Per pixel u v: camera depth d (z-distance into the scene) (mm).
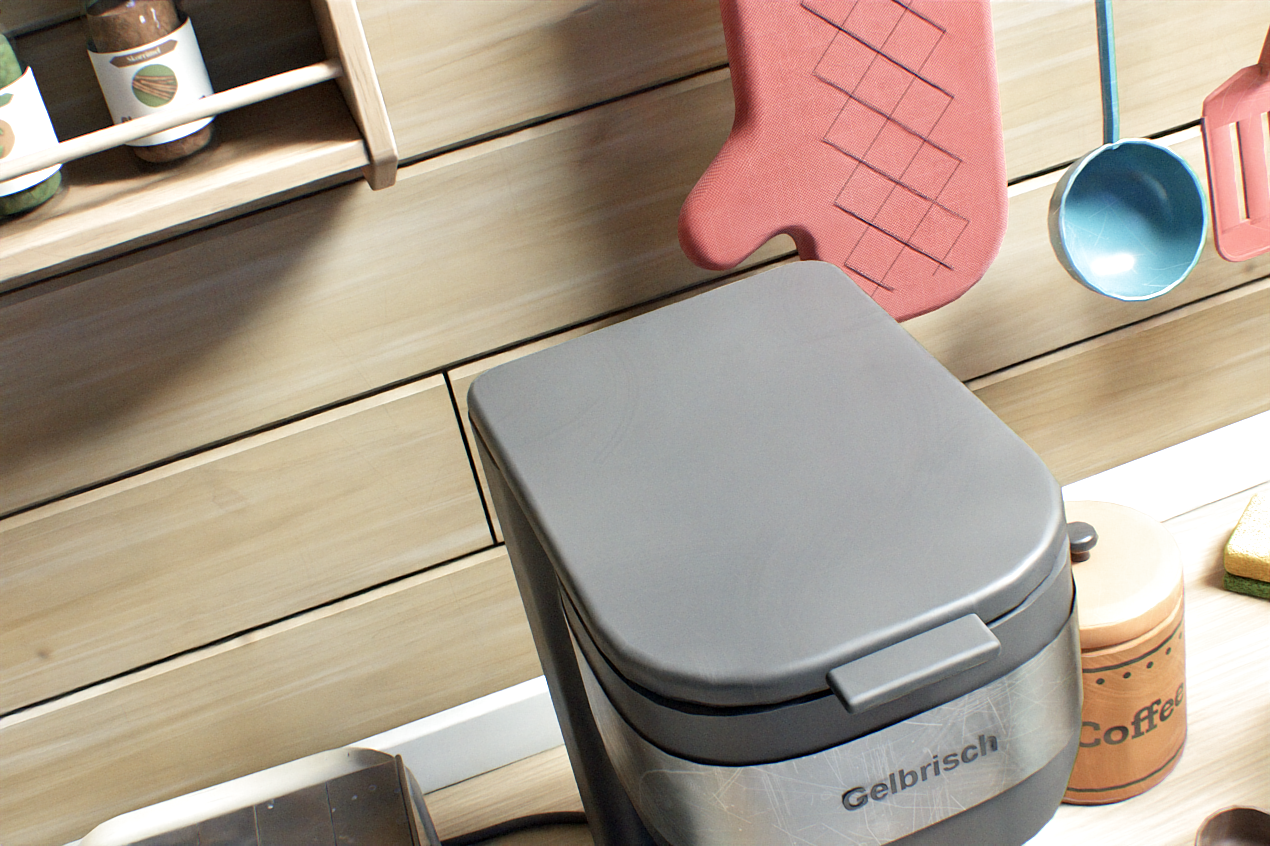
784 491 662
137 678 968
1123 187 947
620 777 700
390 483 957
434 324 920
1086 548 899
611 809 841
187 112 730
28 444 882
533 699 1036
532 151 890
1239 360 1100
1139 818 929
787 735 596
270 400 912
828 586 612
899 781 619
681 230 854
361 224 881
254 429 919
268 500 939
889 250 885
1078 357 1059
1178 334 1075
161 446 905
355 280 894
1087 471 1105
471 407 759
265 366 902
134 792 1002
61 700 961
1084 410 1080
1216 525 1111
